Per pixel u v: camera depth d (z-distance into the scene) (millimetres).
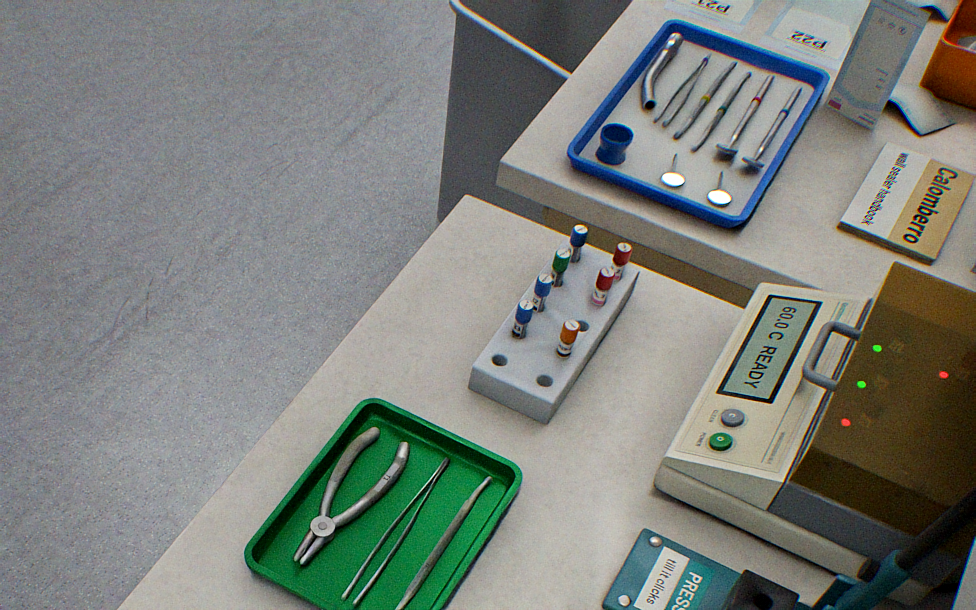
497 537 819
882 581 667
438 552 798
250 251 2289
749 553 821
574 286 934
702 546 822
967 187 1064
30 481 1934
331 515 820
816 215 1043
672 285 981
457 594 790
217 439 2004
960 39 1213
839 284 991
